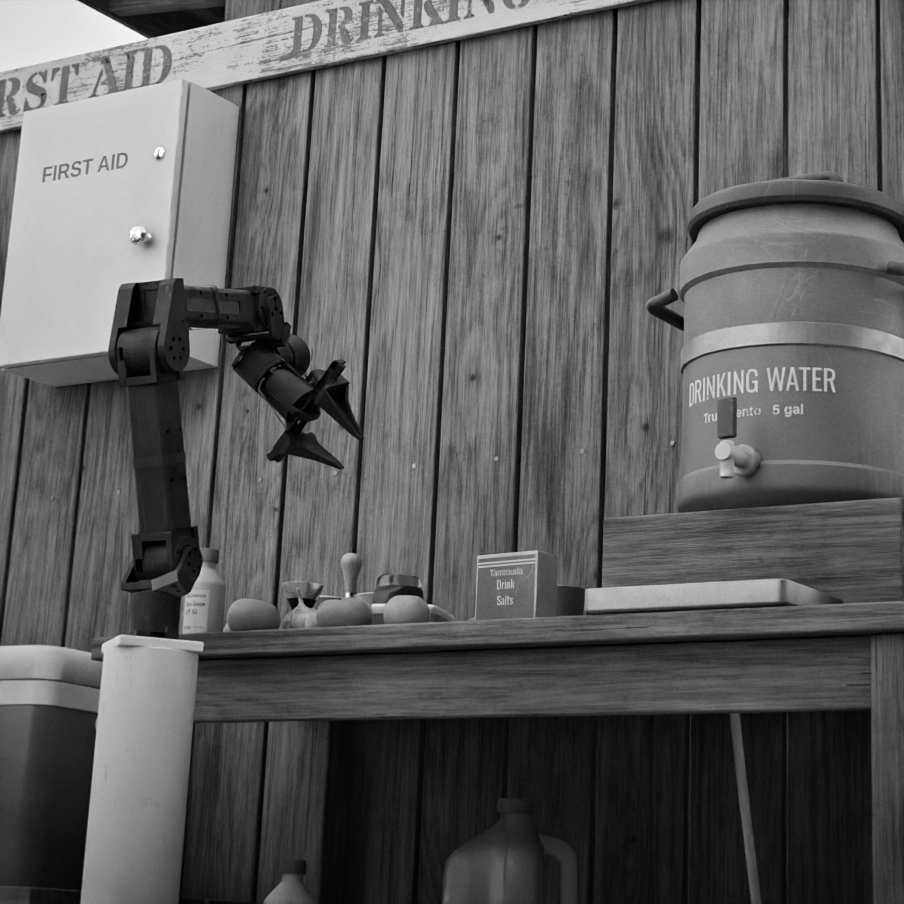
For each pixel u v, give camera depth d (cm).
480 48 359.0
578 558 322.5
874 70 319.6
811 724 296.4
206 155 373.4
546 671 263.5
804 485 269.6
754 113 328.2
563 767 314.1
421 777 326.9
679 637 252.8
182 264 364.3
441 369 345.8
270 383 299.4
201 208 370.5
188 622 302.1
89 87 402.0
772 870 293.4
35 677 321.5
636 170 336.4
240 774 343.2
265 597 350.4
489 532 331.8
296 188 371.3
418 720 329.0
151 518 278.1
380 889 324.2
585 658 261.3
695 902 297.8
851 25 323.7
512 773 318.2
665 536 276.2
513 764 318.5
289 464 355.5
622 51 344.0
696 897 297.9
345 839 327.0
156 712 267.1
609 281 334.8
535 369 335.8
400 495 342.3
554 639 260.8
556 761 315.0
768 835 295.1
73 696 324.3
